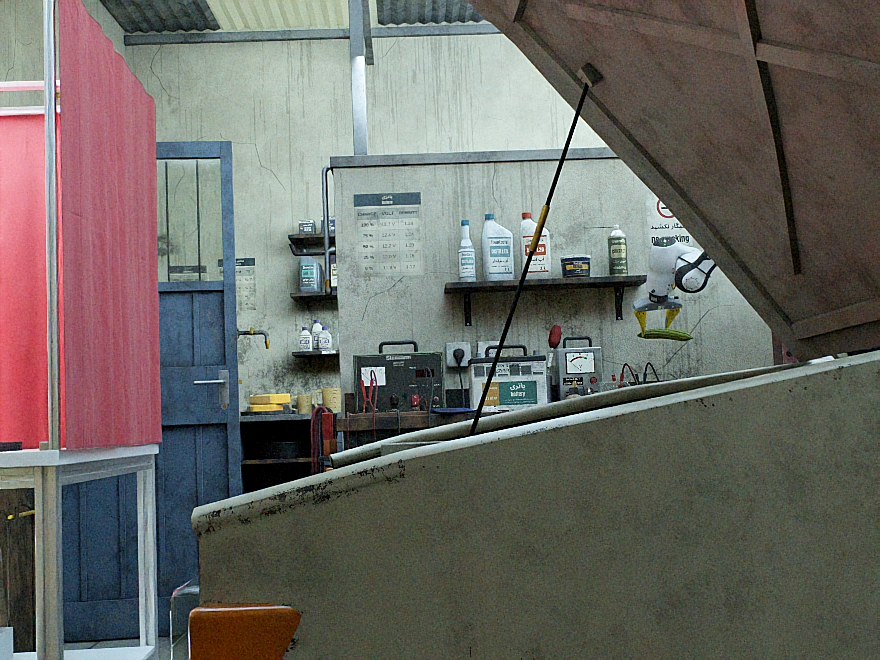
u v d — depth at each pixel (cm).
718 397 77.2
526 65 661.6
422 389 377.1
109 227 276.2
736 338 408.9
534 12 214.3
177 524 473.0
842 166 164.0
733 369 407.9
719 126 188.5
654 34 179.8
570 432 76.9
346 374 403.8
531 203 411.0
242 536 80.1
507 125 658.2
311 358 643.5
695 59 177.4
